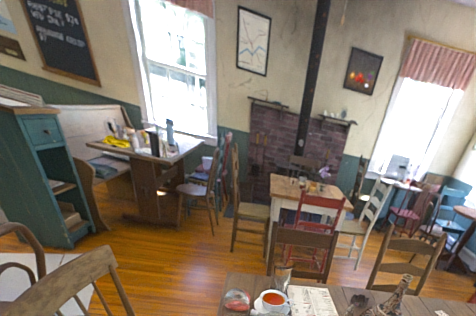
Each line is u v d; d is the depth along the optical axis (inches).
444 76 145.56
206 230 127.43
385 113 154.53
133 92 143.15
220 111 149.47
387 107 152.87
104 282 83.62
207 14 124.77
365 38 135.49
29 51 134.12
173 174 144.78
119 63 136.59
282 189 98.76
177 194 159.00
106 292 80.20
